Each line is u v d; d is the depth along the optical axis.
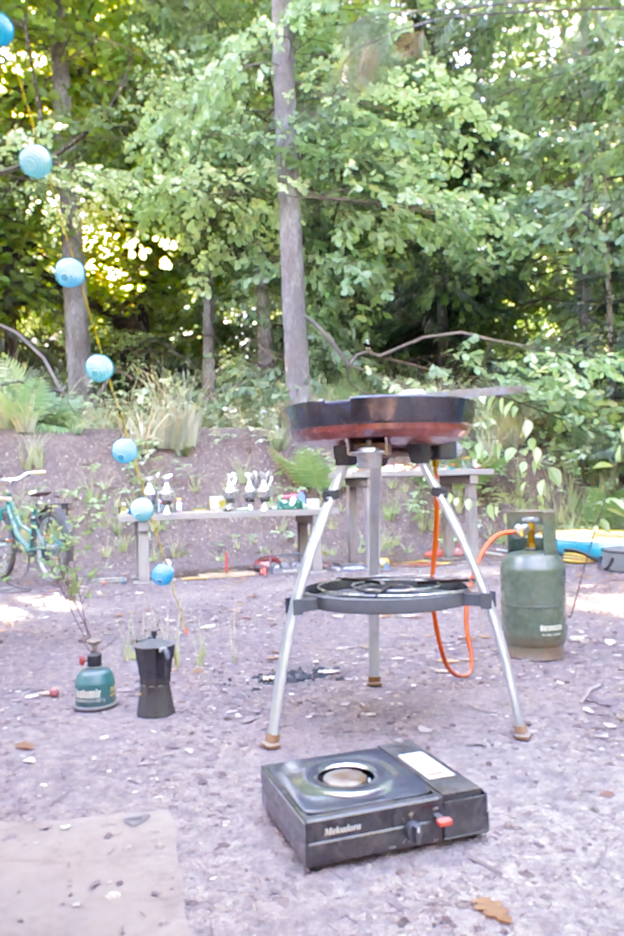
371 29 4.400
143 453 7.442
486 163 10.588
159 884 1.181
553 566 2.607
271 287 10.389
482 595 1.853
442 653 2.211
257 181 8.579
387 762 1.436
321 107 8.259
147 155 9.714
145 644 2.084
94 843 1.326
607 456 7.797
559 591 2.610
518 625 2.618
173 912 1.101
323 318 9.096
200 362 15.252
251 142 8.520
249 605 4.038
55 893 1.162
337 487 1.916
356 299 10.667
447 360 10.621
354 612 1.800
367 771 1.458
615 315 9.452
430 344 11.532
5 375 7.507
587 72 10.284
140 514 2.797
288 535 6.949
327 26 8.230
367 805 1.329
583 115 10.728
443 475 6.035
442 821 1.235
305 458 7.279
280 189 7.957
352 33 4.224
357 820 1.223
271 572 5.541
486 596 1.848
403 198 7.335
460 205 7.656
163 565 2.926
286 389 8.124
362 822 1.226
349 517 6.111
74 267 2.238
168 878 1.199
